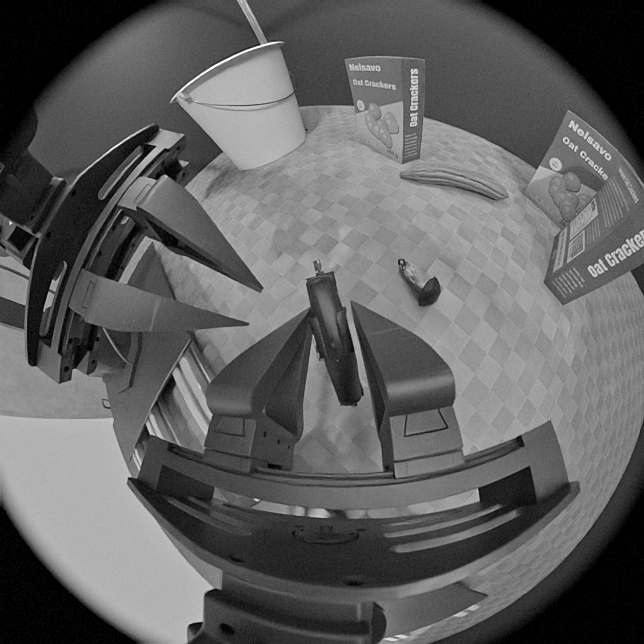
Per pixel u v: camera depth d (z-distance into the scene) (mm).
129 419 229
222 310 265
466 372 163
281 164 330
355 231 235
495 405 143
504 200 181
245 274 87
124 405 242
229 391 54
